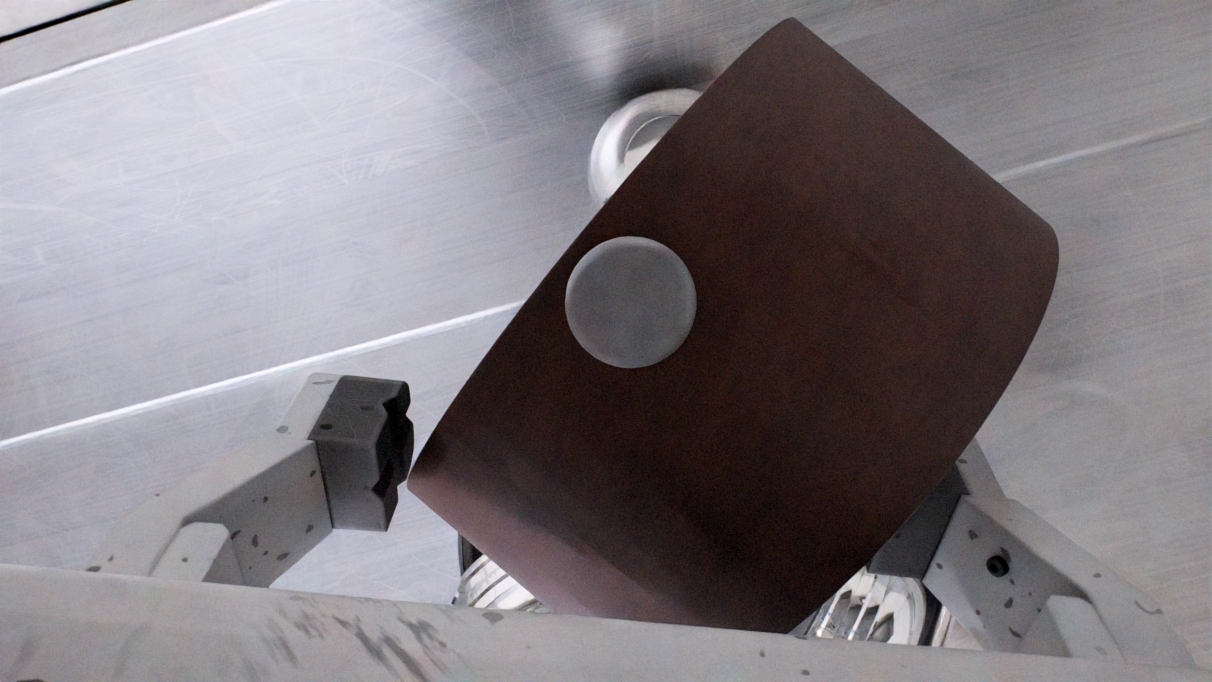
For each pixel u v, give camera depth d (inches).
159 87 10.52
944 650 3.00
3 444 15.67
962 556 4.23
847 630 10.84
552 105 14.14
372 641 2.84
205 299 15.44
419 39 10.96
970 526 4.13
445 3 10.28
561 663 2.81
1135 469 13.74
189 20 9.55
